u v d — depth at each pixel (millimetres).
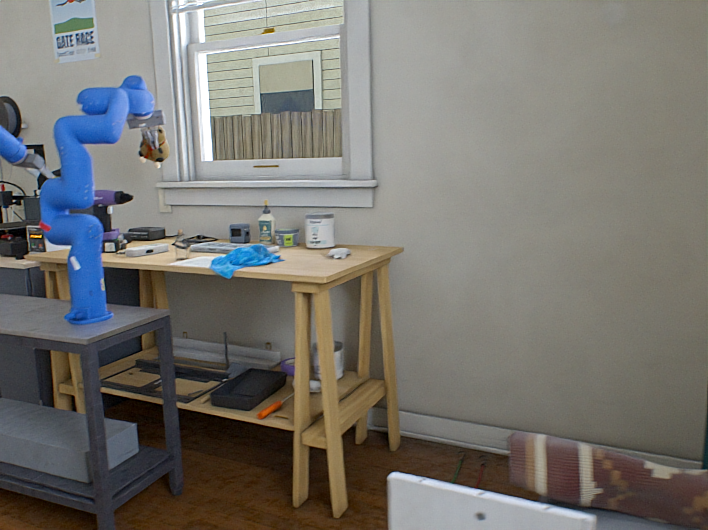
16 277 2305
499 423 2187
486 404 2197
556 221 1983
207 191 2578
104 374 2336
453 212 2132
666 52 1769
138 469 1837
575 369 2036
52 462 1806
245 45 2467
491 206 2069
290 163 2463
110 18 2672
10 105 2622
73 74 2827
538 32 1912
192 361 2452
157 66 2579
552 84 1919
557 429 2097
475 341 2175
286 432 2399
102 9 2684
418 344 2277
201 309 2721
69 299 2218
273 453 2228
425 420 2299
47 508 1903
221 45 2514
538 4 1898
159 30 2543
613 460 1216
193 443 2323
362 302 2174
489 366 2168
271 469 2112
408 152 2168
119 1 2634
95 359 1606
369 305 2209
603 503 1231
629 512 1216
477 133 2049
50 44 2860
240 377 2171
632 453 1984
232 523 1800
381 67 2159
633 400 1971
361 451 2227
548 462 1260
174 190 2657
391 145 2192
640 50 1797
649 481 1174
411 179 2180
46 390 2388
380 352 2354
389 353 2179
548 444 1288
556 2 1875
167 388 1890
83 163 1689
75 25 2770
